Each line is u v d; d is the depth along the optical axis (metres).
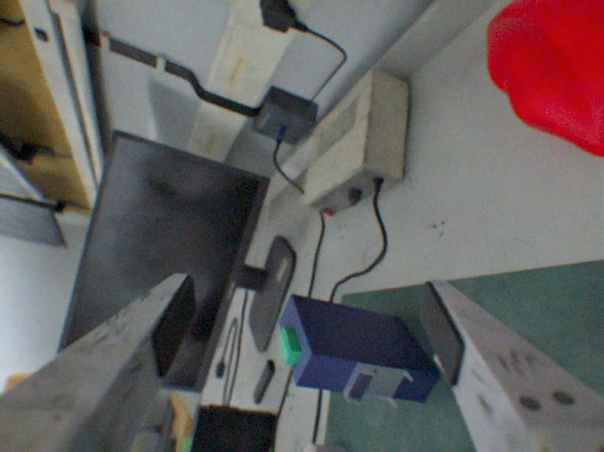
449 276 0.388
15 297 1.844
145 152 0.704
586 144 0.258
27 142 1.049
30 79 0.761
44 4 0.497
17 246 1.893
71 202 1.553
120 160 0.695
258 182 0.774
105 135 0.982
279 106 0.682
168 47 0.639
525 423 0.073
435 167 0.455
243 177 0.763
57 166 1.195
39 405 0.076
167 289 0.121
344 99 0.596
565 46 0.279
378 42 0.561
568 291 0.274
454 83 0.463
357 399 0.336
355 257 0.575
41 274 1.906
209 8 0.550
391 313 0.455
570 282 0.274
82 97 0.713
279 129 0.722
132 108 0.839
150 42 0.635
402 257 0.468
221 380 1.113
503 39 0.333
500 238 0.343
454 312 0.110
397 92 0.532
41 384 0.081
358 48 0.578
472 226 0.377
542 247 0.303
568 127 0.267
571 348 0.262
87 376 0.084
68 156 1.105
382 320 0.415
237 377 0.974
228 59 0.597
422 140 0.494
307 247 0.764
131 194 0.715
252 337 0.945
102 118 0.901
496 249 0.343
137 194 0.717
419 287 0.421
